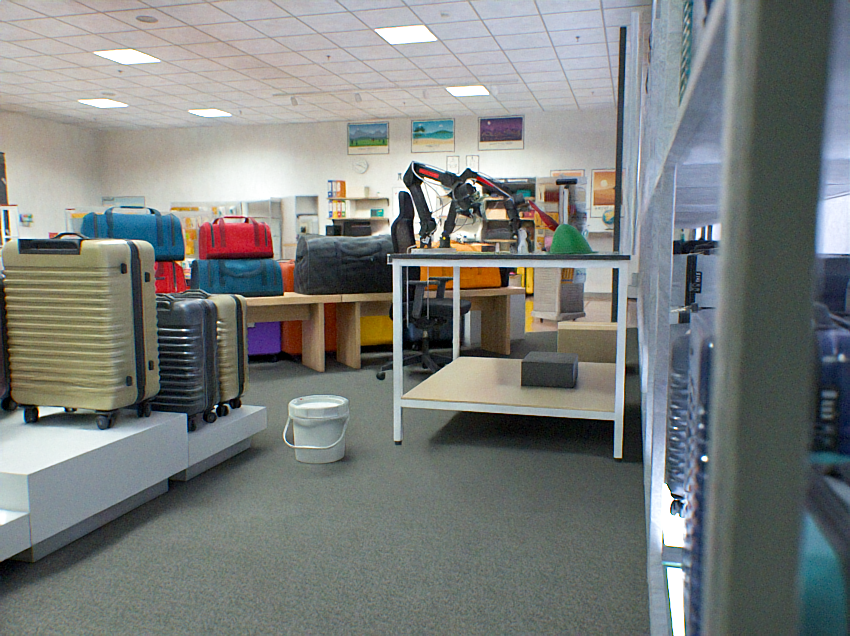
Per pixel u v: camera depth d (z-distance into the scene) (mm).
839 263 1708
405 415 3872
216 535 2289
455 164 12809
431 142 12887
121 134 14627
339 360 5573
